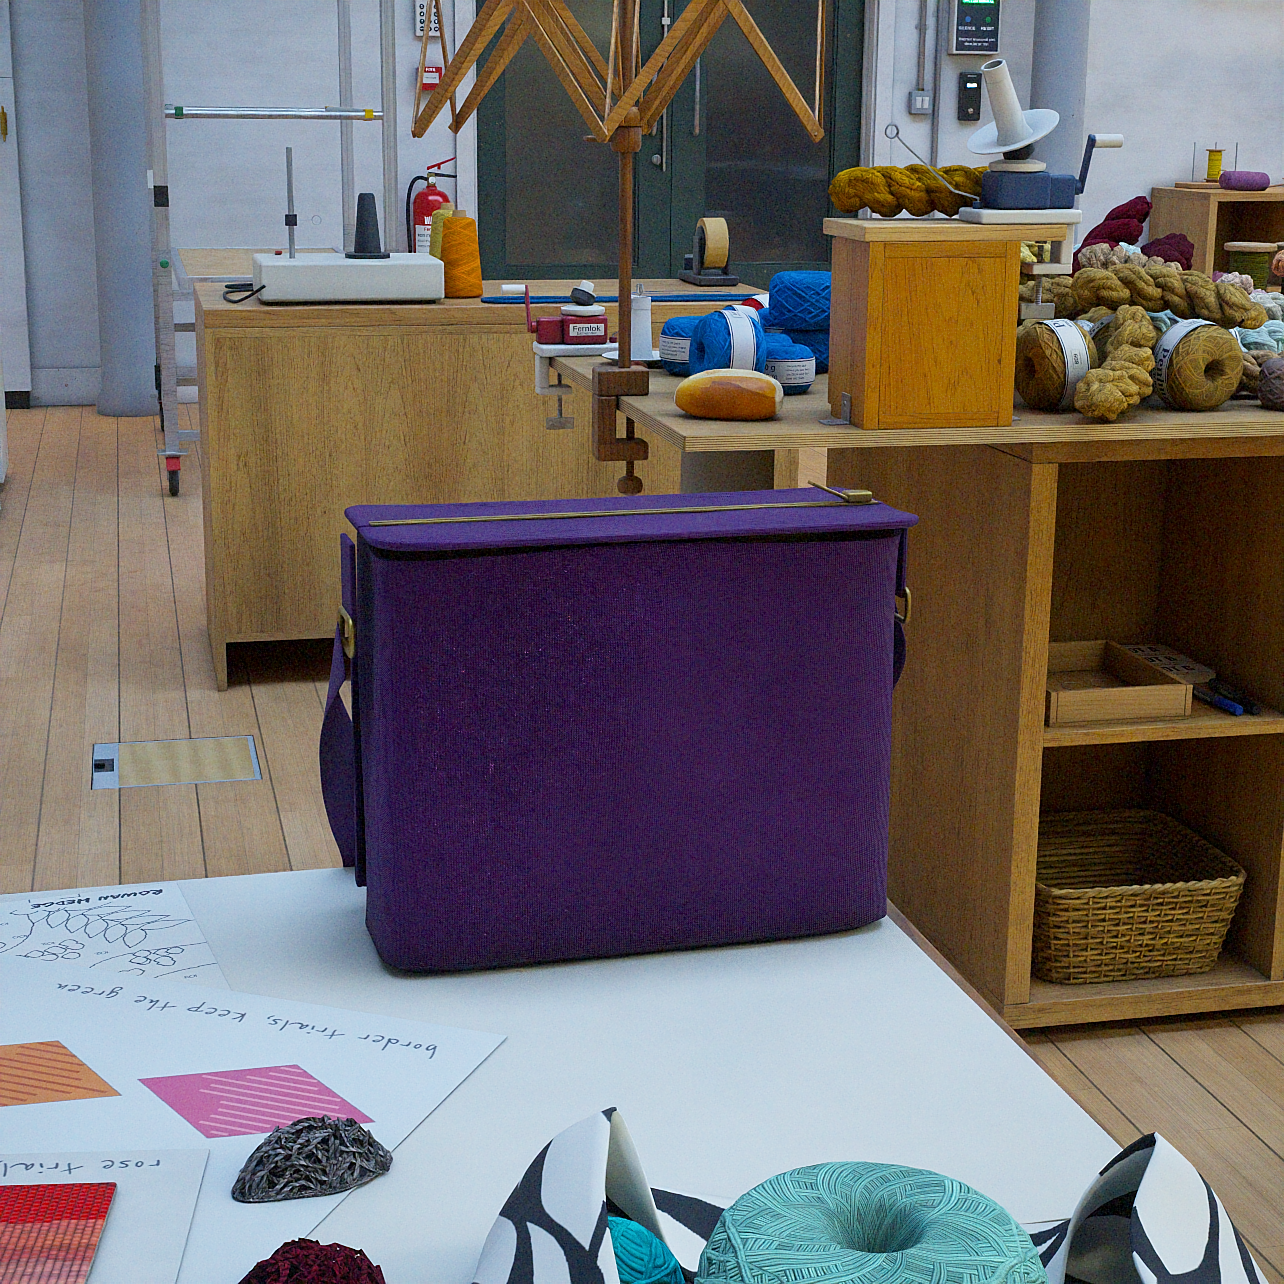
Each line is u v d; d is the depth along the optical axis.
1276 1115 2.591
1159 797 3.118
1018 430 2.511
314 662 4.601
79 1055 0.936
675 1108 0.896
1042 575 2.619
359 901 1.122
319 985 1.016
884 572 1.042
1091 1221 0.776
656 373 2.961
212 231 8.288
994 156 8.934
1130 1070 2.706
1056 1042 2.784
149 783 3.786
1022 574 2.625
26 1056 0.935
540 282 4.862
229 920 1.094
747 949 1.064
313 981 1.020
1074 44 8.562
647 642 1.007
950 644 2.869
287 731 4.102
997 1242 0.643
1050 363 2.597
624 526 1.013
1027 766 2.674
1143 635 3.103
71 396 8.295
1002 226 2.453
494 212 8.612
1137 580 3.080
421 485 4.366
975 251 2.453
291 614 4.366
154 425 7.836
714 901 1.053
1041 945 2.810
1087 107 8.977
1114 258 2.850
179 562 5.563
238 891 1.134
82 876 3.335
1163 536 3.068
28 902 1.114
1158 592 3.091
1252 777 2.853
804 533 1.111
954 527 2.836
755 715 1.036
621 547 0.997
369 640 1.027
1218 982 2.826
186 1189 0.821
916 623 2.991
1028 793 2.683
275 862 3.403
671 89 2.903
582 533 0.993
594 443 2.761
